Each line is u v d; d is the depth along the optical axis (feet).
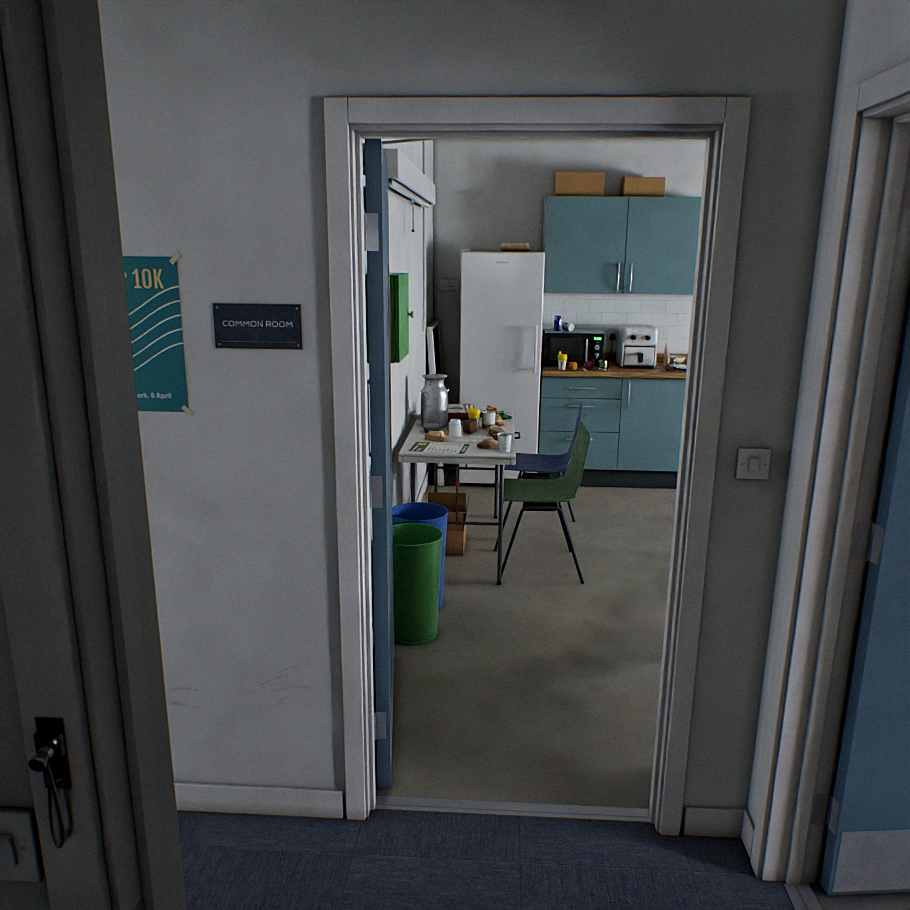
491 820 8.197
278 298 6.882
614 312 20.537
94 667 2.512
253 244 6.775
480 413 16.344
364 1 6.236
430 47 6.294
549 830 8.063
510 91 6.343
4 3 1.998
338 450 7.158
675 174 19.607
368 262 7.169
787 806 7.224
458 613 12.900
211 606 7.697
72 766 2.527
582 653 11.645
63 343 2.290
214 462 7.309
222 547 7.527
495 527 16.966
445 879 7.419
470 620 12.658
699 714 7.690
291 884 7.344
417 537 12.280
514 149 19.676
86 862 2.623
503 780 8.821
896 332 6.084
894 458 6.203
